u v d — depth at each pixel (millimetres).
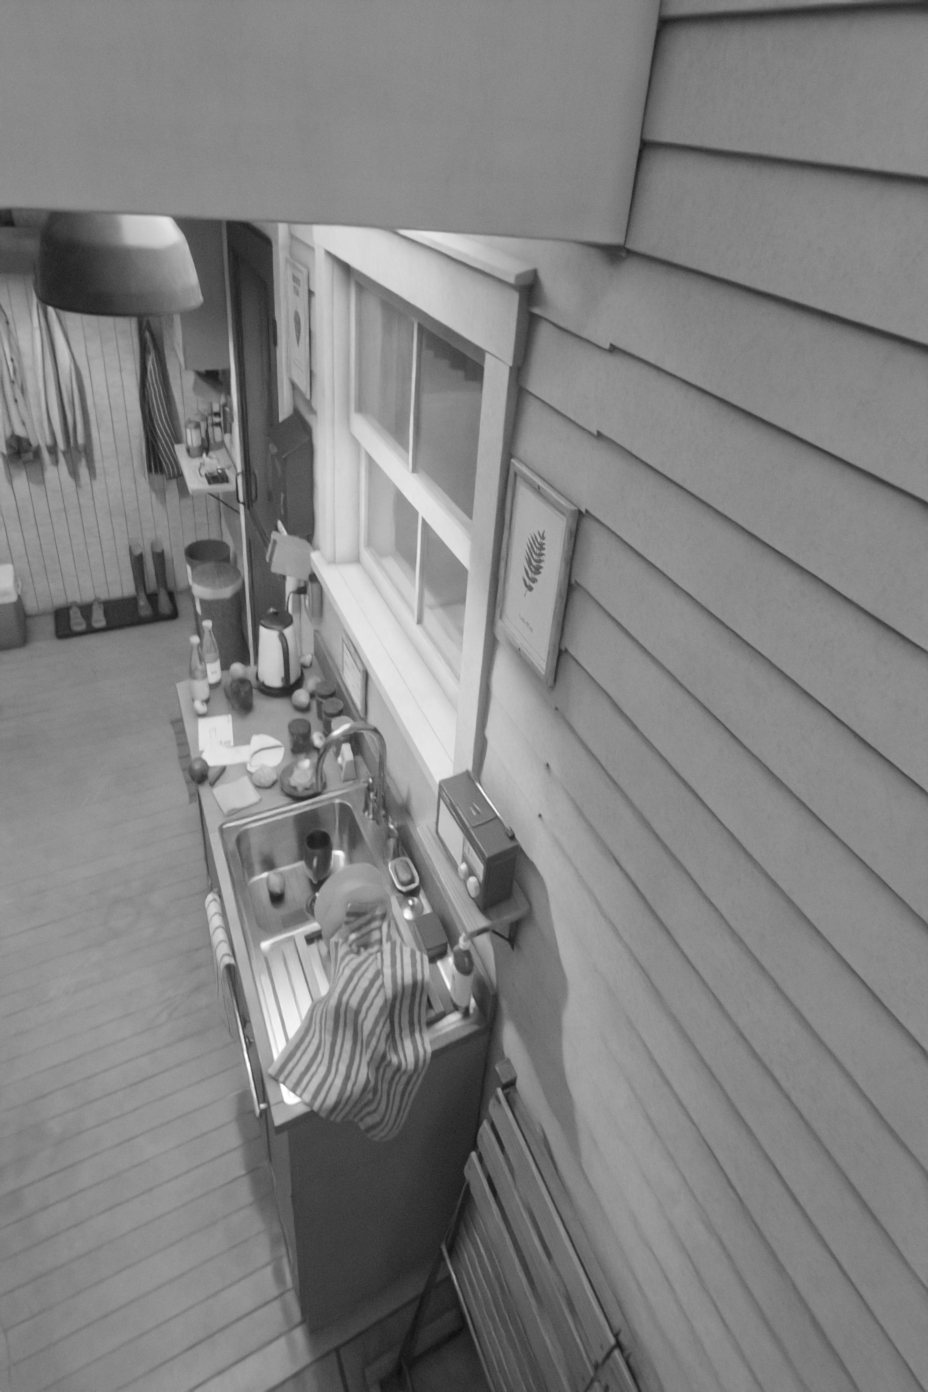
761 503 821
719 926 993
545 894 1437
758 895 917
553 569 1211
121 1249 2126
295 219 757
